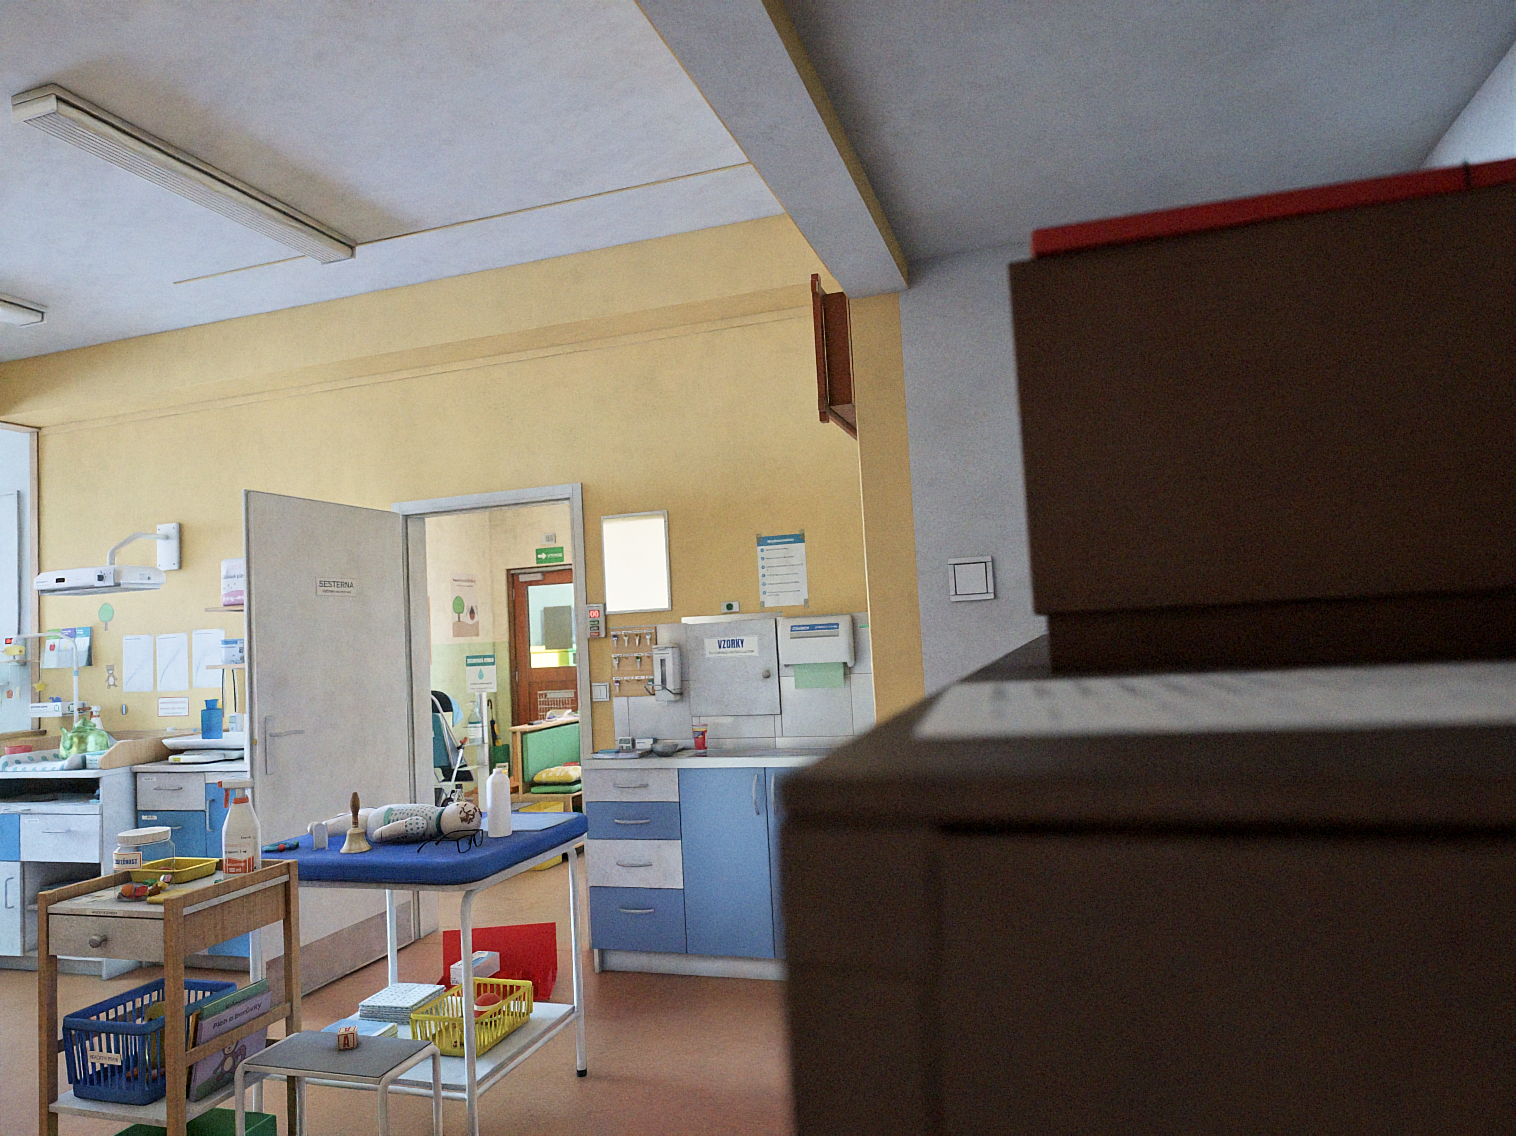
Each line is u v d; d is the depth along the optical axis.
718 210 3.866
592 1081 3.031
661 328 4.353
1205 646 0.513
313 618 4.115
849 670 4.039
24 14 2.495
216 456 5.140
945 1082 0.189
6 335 4.851
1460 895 0.165
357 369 4.726
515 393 4.598
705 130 3.249
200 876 2.495
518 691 9.531
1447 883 0.166
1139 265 0.525
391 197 3.605
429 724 4.832
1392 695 0.294
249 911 2.383
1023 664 0.639
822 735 4.059
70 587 4.754
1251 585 0.502
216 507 5.124
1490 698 0.270
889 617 1.898
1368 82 1.347
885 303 1.929
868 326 1.938
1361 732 0.219
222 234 3.840
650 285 4.092
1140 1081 0.179
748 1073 3.027
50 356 5.152
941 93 1.316
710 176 3.576
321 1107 2.954
